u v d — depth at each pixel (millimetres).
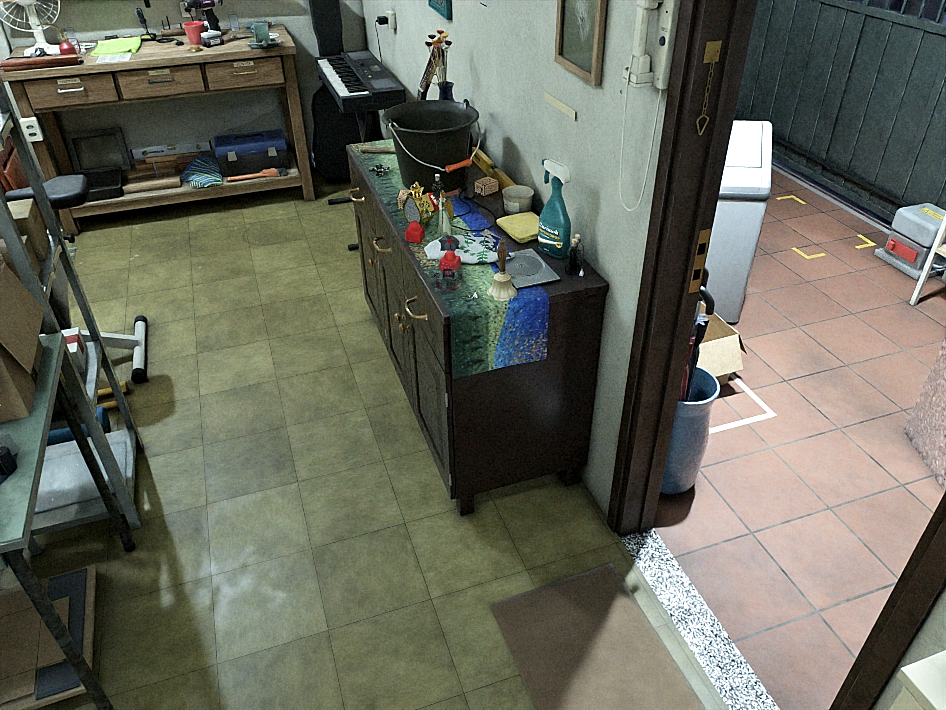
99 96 3647
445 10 2797
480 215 2330
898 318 3258
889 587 2126
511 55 2315
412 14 3314
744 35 1441
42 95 3563
